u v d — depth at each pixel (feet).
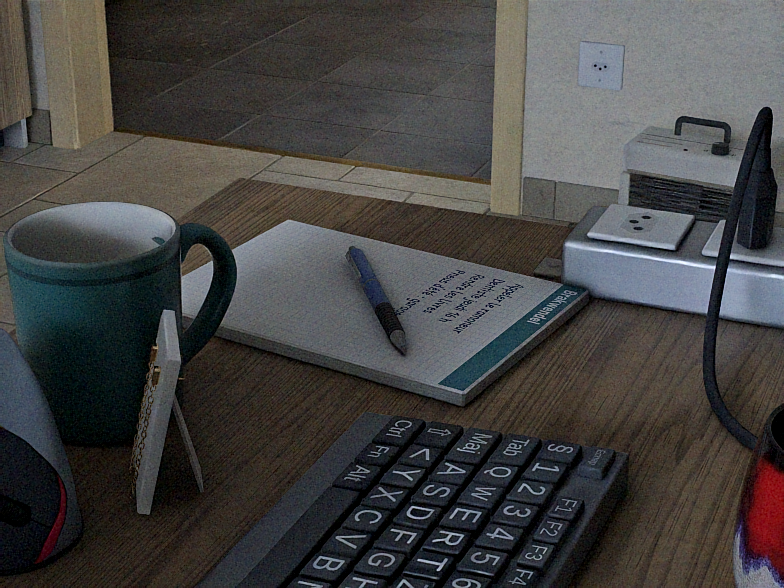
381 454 2.264
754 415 2.501
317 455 2.377
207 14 14.851
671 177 8.773
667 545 2.154
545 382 2.603
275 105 12.188
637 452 2.390
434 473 2.204
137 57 13.442
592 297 2.923
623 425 2.468
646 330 2.792
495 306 2.813
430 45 13.854
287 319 2.757
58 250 2.487
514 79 9.650
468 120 11.851
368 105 12.191
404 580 1.954
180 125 11.701
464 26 14.484
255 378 2.611
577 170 9.772
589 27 9.384
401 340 2.626
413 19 14.715
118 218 2.494
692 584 2.069
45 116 11.161
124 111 12.013
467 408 2.518
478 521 2.078
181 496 2.266
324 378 2.613
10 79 10.798
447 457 2.250
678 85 9.310
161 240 2.455
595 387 2.588
